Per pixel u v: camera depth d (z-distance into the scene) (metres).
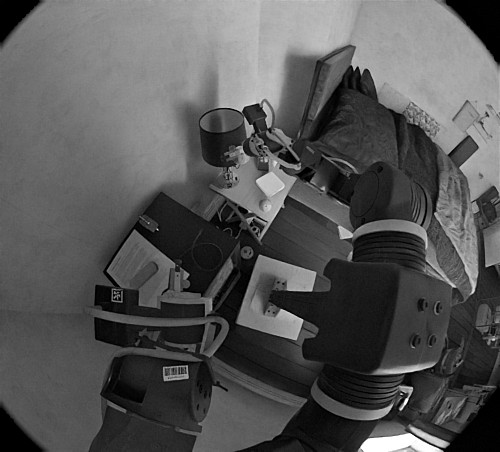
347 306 0.144
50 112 0.185
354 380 0.094
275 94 0.896
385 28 0.683
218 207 1.464
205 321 0.143
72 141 0.288
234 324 1.154
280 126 1.106
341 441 0.056
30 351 0.155
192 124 0.687
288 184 0.897
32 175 0.215
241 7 0.358
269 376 0.993
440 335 0.069
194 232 0.601
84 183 0.390
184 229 0.606
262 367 1.024
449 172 0.906
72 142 0.290
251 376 0.997
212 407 0.514
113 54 0.225
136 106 0.408
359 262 0.158
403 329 0.079
